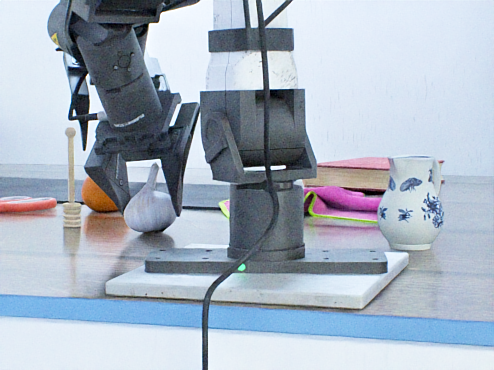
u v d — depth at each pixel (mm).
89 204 1527
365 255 1074
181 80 2080
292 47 1067
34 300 1018
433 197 1231
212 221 1447
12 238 1323
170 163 1301
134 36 1272
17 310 1023
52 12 1333
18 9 2147
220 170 1055
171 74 2086
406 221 1220
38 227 1403
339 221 1444
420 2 1956
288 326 959
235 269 972
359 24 1988
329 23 2000
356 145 2011
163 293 999
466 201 1628
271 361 977
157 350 1003
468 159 1958
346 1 1989
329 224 1419
